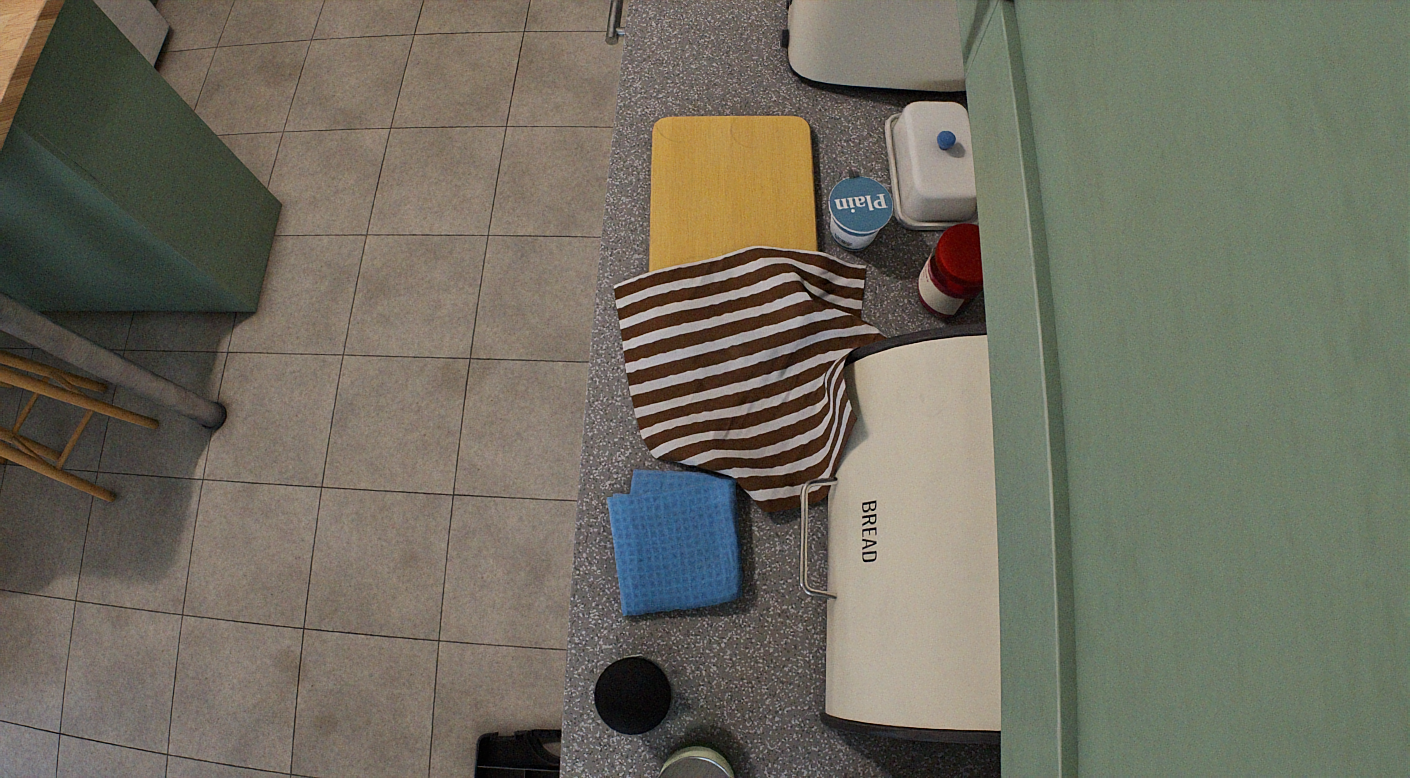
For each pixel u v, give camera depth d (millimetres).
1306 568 167
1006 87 369
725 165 962
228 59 2111
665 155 964
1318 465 165
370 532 1749
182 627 1675
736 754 797
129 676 1638
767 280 907
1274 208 182
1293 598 170
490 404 1836
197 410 1708
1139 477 251
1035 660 313
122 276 1672
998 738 637
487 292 1913
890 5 862
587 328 1891
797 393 902
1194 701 208
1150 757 229
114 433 1797
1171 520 230
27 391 1822
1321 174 163
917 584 707
